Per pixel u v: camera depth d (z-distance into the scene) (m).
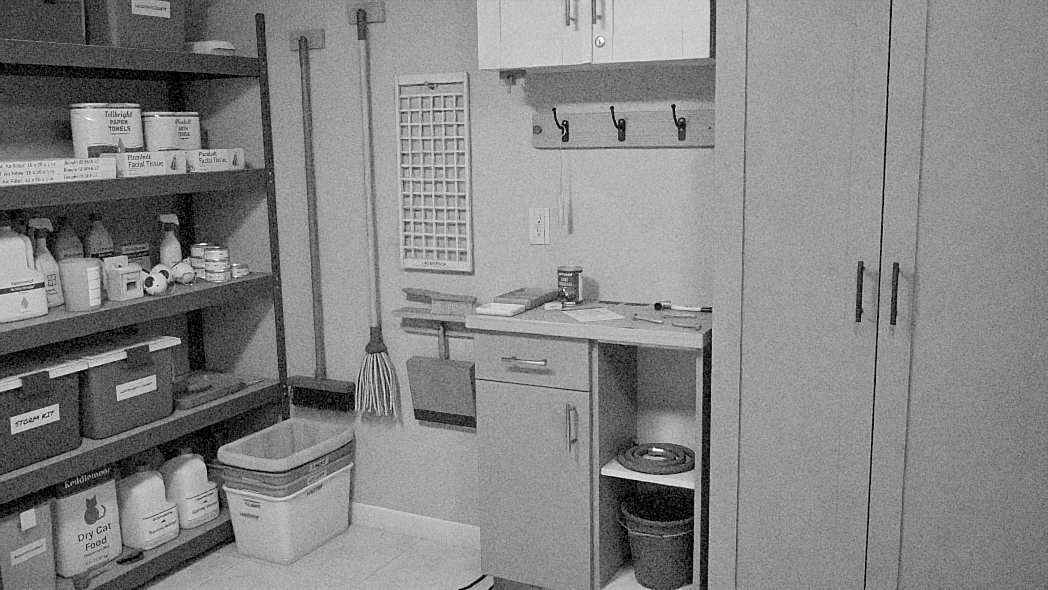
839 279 2.145
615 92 2.757
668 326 2.484
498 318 2.648
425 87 3.047
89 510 2.899
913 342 2.094
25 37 2.578
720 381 2.305
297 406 3.523
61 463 2.679
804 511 2.271
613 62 2.453
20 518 2.612
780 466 2.280
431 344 3.200
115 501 2.984
